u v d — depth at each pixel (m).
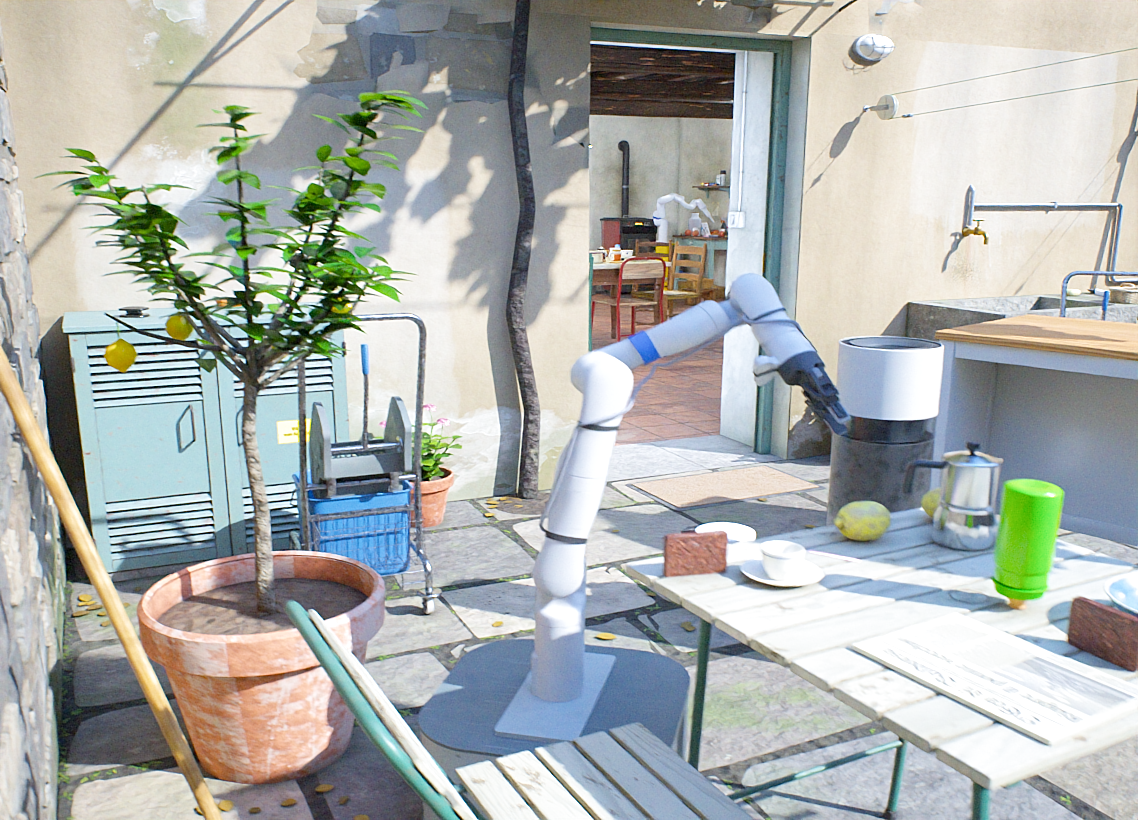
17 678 1.601
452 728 1.862
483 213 3.899
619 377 1.766
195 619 2.201
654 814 1.373
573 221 4.055
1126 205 5.258
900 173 4.639
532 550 3.558
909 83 4.546
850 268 4.650
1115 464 3.139
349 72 3.590
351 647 2.106
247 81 3.462
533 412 4.065
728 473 4.497
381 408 3.915
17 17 3.159
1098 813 2.062
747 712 2.457
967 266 4.925
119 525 3.221
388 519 2.994
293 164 3.583
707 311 1.817
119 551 3.253
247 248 1.785
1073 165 5.049
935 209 4.767
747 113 4.757
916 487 2.506
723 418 5.206
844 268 4.636
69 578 3.297
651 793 1.420
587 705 1.928
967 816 2.050
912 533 1.787
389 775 2.190
